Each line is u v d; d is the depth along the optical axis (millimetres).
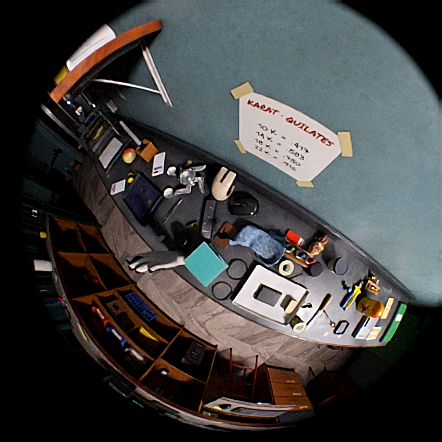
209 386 485
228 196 483
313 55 70
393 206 148
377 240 258
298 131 190
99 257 952
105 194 1484
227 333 1029
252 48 93
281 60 96
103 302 605
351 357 676
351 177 191
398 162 94
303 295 389
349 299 367
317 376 634
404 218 136
